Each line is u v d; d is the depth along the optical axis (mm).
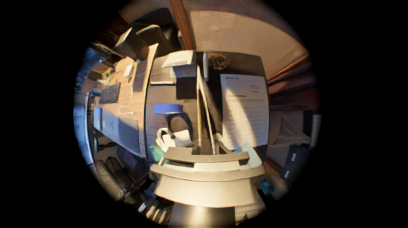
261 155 215
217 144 99
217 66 250
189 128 266
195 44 327
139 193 614
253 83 246
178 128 271
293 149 171
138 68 334
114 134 331
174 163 65
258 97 239
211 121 258
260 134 225
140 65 334
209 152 248
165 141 270
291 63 190
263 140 220
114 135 330
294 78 163
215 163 54
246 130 236
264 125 226
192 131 263
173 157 62
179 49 1147
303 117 167
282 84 234
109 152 592
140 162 481
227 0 89
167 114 282
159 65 311
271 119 400
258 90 241
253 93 243
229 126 247
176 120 275
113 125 337
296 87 142
